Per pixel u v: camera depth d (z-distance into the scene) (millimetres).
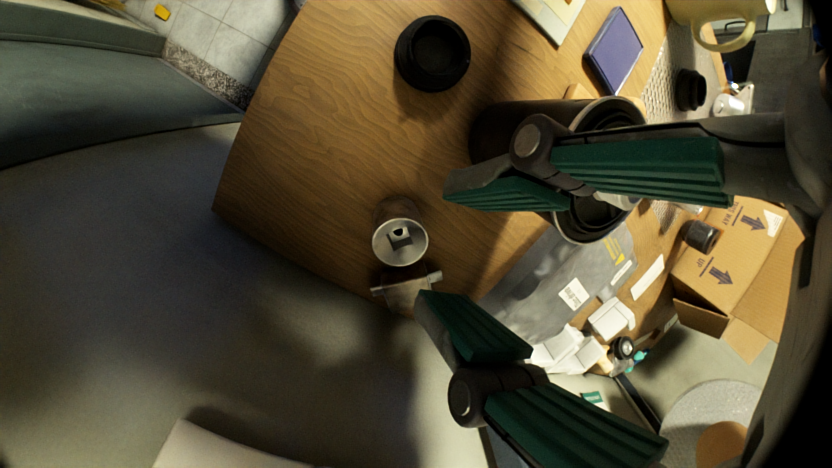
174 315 123
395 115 189
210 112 666
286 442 100
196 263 171
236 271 196
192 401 88
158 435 59
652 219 237
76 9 321
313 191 211
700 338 387
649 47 152
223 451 63
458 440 156
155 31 700
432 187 212
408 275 222
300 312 206
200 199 235
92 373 56
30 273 54
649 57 156
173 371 94
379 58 172
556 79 175
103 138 172
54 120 189
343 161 202
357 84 179
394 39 166
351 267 243
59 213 93
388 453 123
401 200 203
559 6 145
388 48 169
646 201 225
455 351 53
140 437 52
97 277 95
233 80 839
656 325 382
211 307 150
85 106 268
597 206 91
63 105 219
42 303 53
